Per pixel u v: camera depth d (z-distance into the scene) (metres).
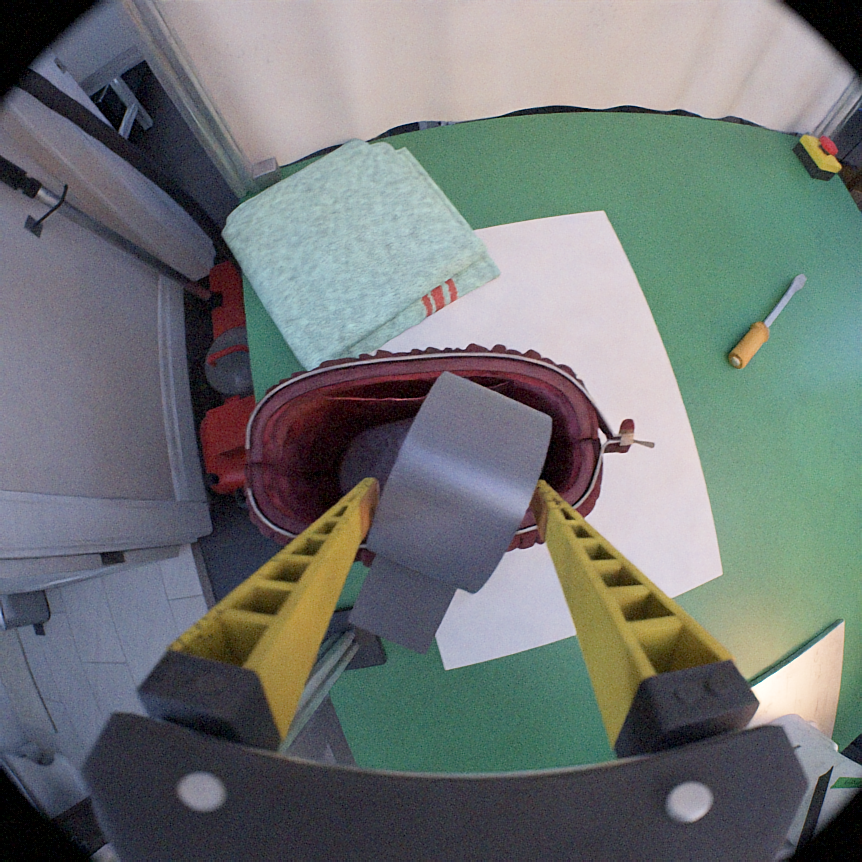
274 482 0.304
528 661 0.372
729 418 0.398
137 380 0.935
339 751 0.839
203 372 1.194
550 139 0.458
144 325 1.003
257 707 0.057
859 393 0.393
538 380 0.274
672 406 0.402
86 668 1.056
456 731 0.362
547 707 0.363
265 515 0.265
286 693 0.069
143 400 0.949
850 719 0.314
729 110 0.452
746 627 0.362
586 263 0.428
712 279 0.422
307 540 0.113
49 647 1.069
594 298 0.422
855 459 0.381
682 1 0.249
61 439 0.616
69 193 0.644
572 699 0.363
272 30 0.264
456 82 0.398
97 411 0.751
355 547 0.135
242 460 0.923
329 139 0.456
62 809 0.683
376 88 0.392
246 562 1.105
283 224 0.416
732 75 0.358
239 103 0.344
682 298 0.419
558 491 0.318
